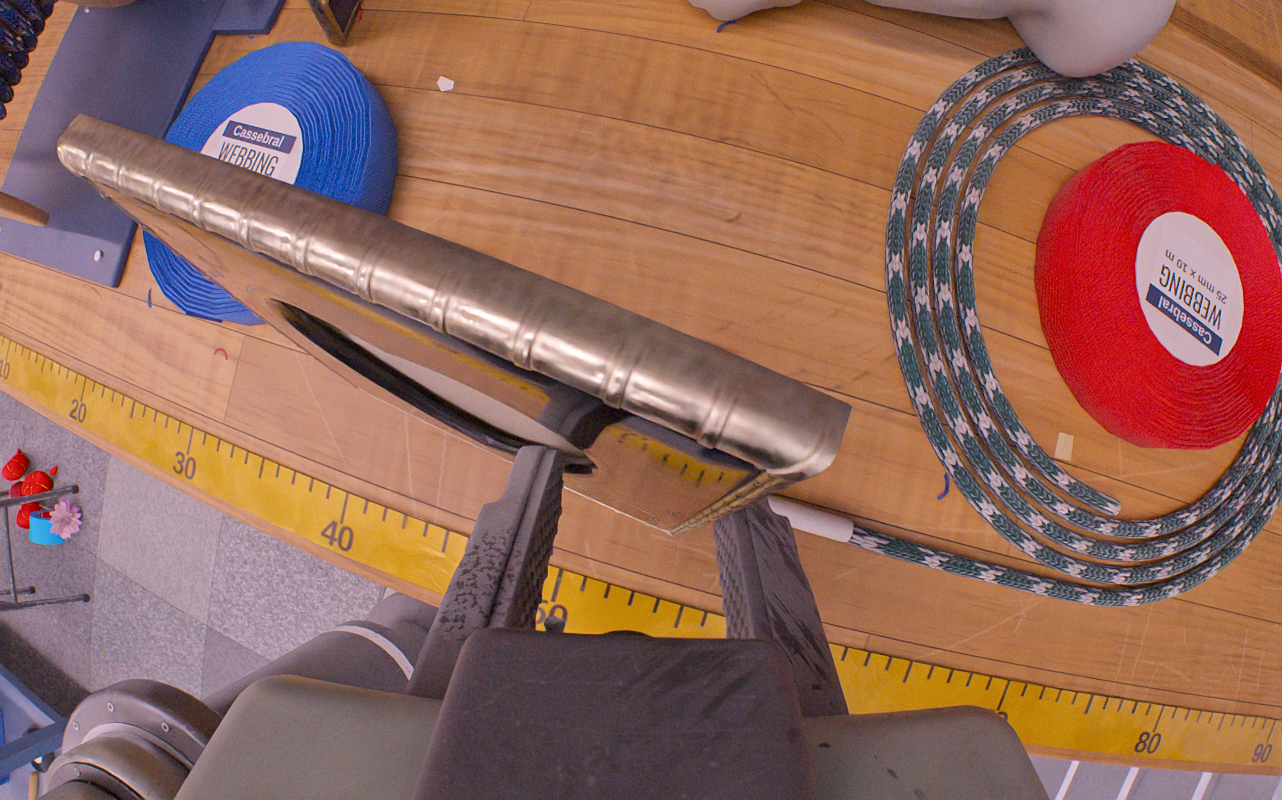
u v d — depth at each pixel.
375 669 0.334
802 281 0.209
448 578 0.212
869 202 0.208
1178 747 0.184
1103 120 0.201
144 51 0.236
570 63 0.220
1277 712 0.180
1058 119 0.203
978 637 0.197
